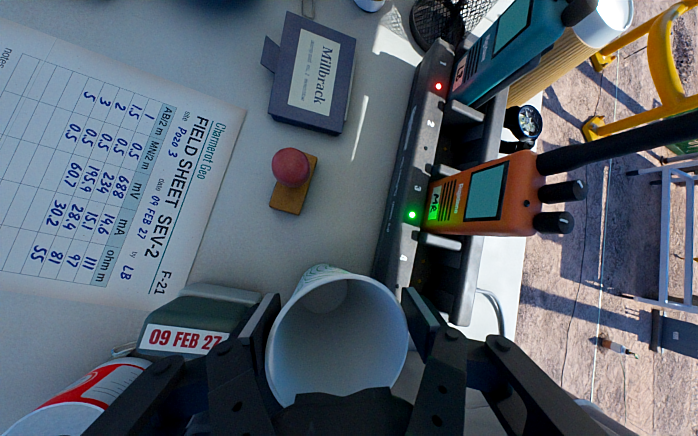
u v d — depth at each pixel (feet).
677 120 0.236
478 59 0.580
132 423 0.173
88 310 0.521
